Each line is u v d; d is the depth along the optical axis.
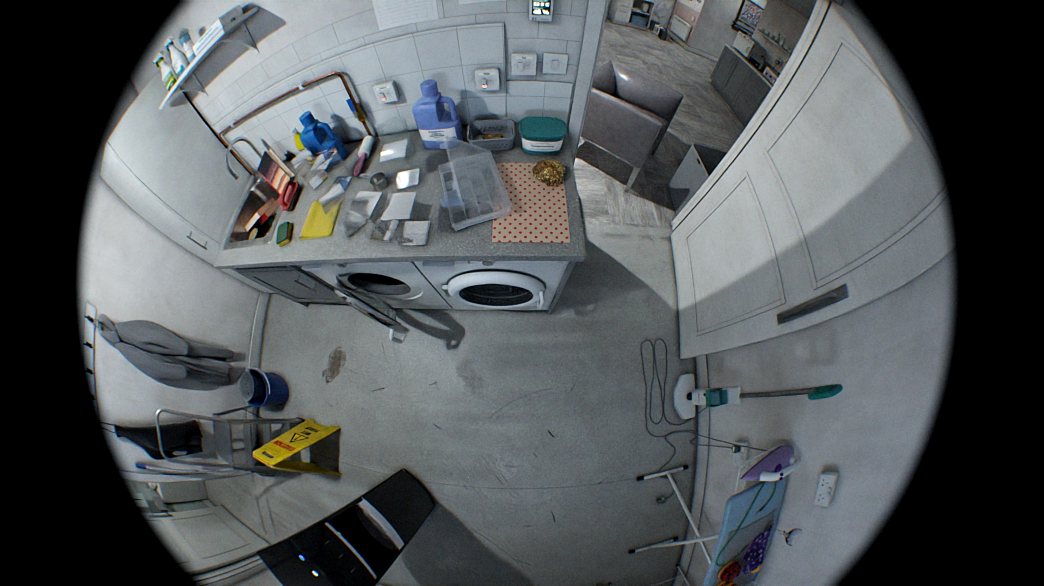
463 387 1.516
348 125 0.925
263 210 0.945
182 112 0.340
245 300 1.416
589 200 1.968
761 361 0.955
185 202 0.558
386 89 0.771
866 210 0.302
